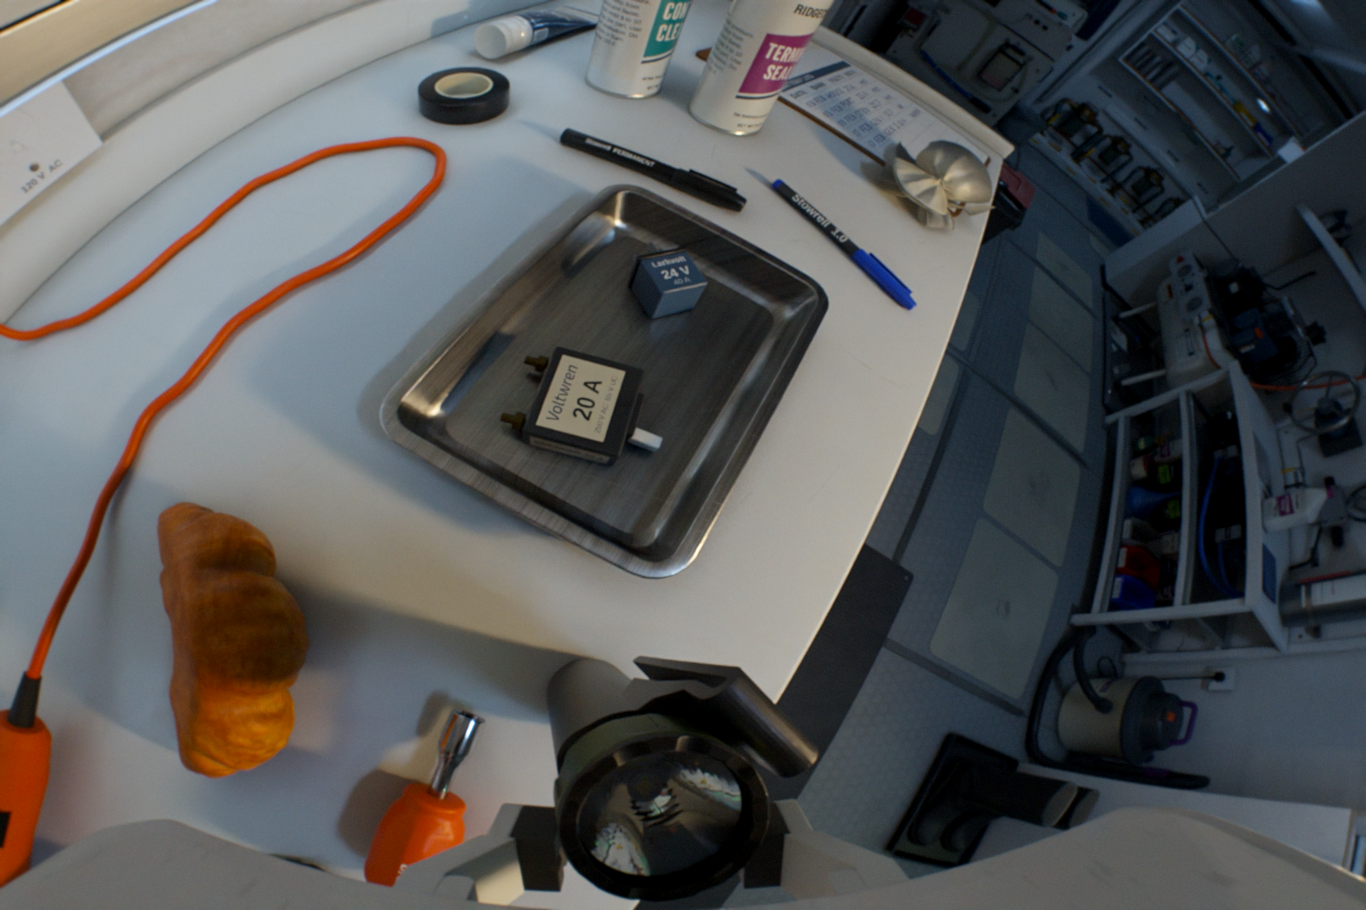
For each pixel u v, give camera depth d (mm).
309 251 233
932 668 1180
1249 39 1338
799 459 274
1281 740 688
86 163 148
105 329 178
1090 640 1382
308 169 249
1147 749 956
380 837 134
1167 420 1890
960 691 1181
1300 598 792
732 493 256
